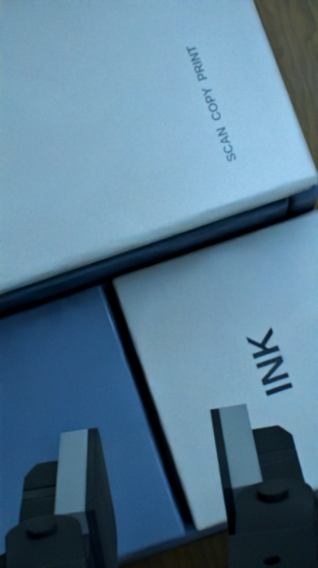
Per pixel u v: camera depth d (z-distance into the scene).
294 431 0.614
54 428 0.619
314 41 0.778
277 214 0.625
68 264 0.598
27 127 0.607
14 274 0.596
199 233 0.614
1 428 0.620
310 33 0.779
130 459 0.616
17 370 0.624
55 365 0.624
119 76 0.610
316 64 0.776
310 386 0.618
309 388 0.618
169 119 0.607
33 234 0.599
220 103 0.607
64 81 0.610
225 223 0.614
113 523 0.289
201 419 0.616
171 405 0.617
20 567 0.237
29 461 0.617
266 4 0.783
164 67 0.611
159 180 0.602
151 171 0.603
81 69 0.611
